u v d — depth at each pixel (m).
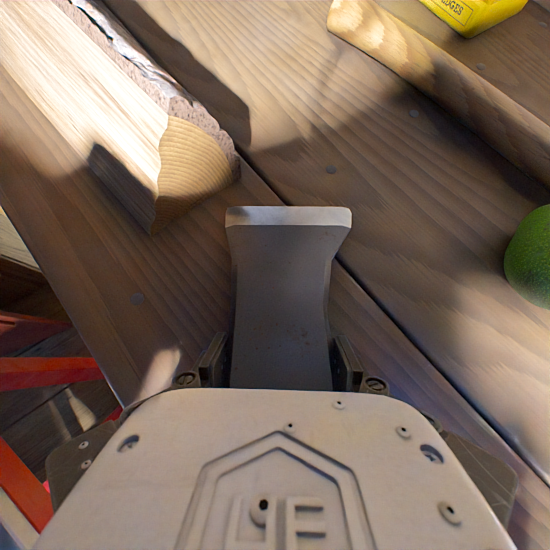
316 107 0.243
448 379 0.177
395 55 0.240
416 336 0.181
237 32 0.270
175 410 0.078
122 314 0.178
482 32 0.281
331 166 0.222
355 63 0.262
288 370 0.138
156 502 0.054
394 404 0.082
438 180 0.222
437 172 0.225
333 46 0.269
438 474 0.062
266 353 0.142
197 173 0.179
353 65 0.261
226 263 0.193
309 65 0.260
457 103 0.226
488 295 0.192
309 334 0.148
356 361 0.126
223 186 0.210
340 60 0.263
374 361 0.175
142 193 0.178
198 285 0.187
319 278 0.168
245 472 0.060
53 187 0.207
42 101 0.214
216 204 0.208
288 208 0.207
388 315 0.190
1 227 0.802
